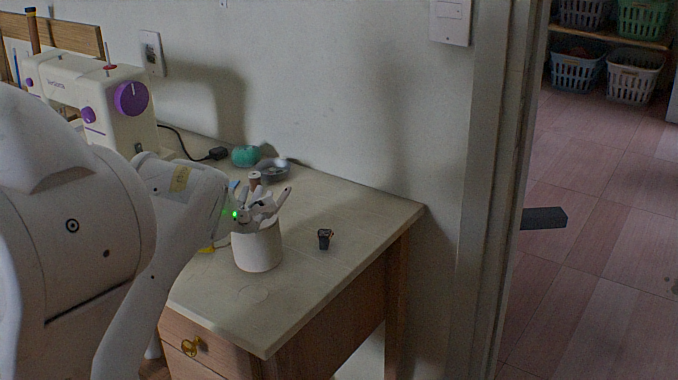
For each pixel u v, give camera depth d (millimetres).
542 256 2267
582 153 3046
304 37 1197
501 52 961
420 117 1120
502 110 1016
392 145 1187
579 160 2976
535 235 2394
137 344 531
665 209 2543
